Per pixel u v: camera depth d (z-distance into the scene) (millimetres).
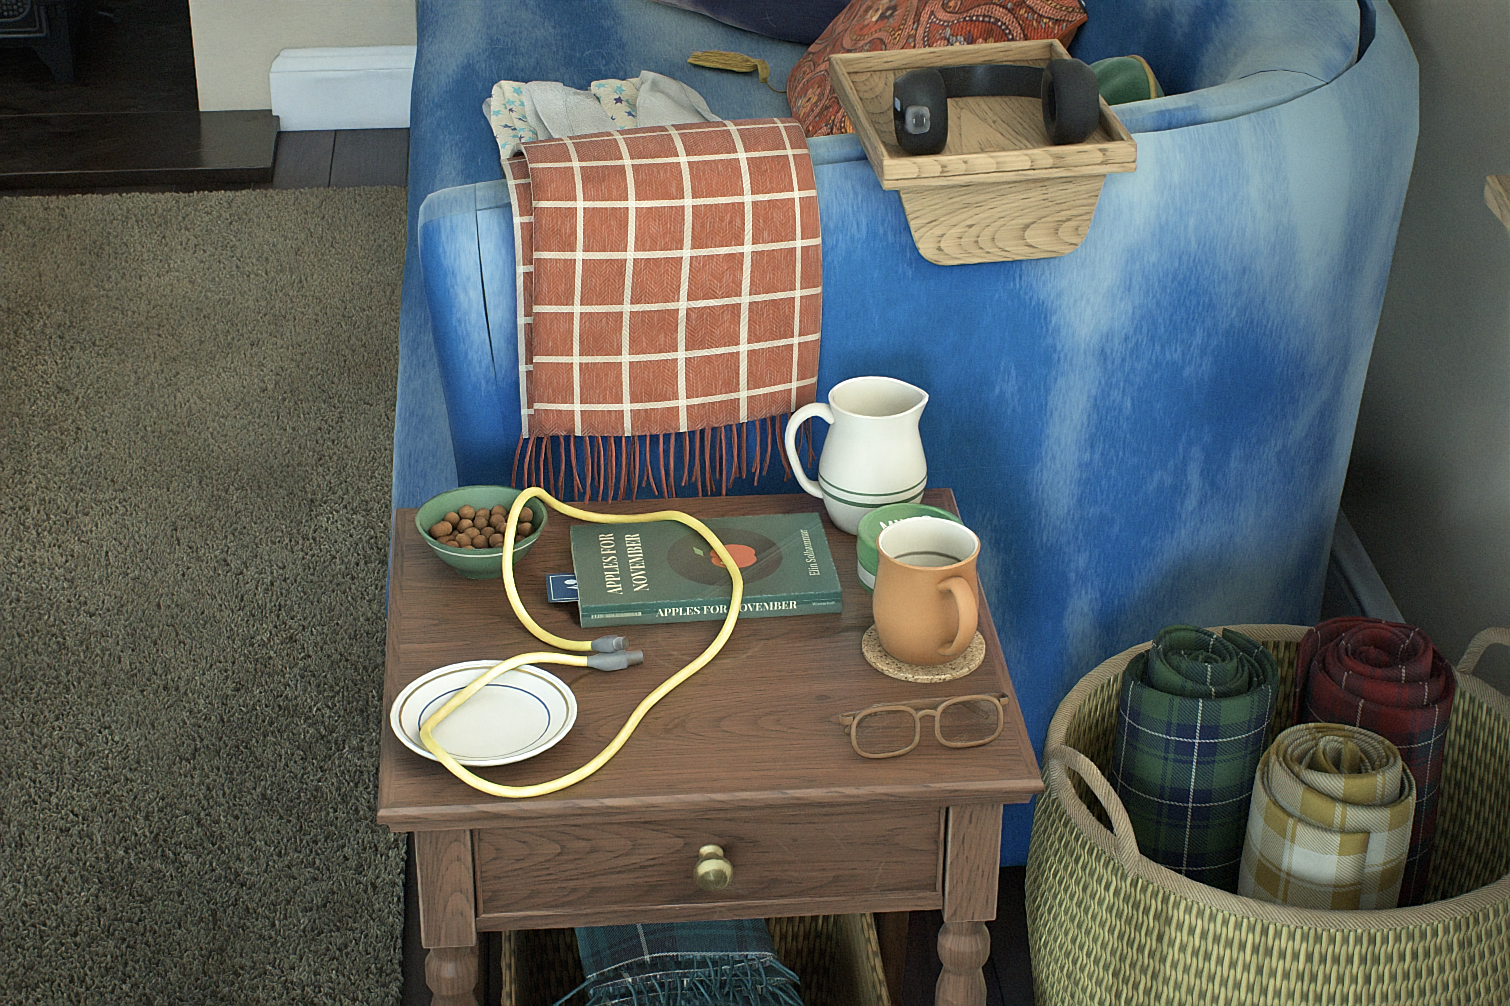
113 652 3267
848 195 2388
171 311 4094
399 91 4747
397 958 2759
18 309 4091
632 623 2252
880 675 2189
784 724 2128
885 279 2418
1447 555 2894
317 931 2793
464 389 2415
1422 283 2941
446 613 2268
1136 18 3045
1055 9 3238
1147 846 2456
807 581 2276
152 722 3137
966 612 2129
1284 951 2220
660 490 2526
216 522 3542
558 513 2416
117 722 3144
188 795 3013
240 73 4742
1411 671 2403
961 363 2479
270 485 3619
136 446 3717
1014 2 3274
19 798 3005
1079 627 2664
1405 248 2994
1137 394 2524
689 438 2491
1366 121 2541
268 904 2833
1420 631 2446
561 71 3807
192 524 3532
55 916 2831
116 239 4313
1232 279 2487
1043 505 2578
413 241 3369
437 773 2068
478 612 2270
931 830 2115
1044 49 2590
